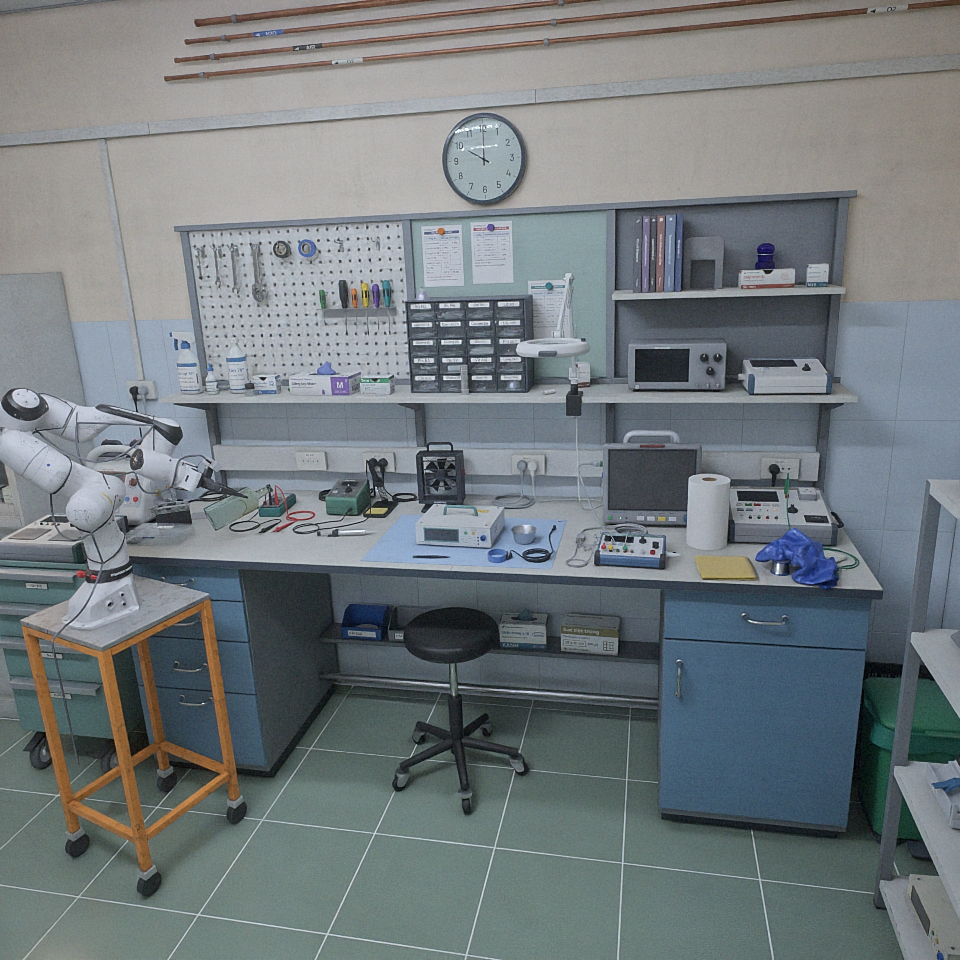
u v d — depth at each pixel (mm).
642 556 2304
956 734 2253
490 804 2686
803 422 2755
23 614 2731
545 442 2969
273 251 2890
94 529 2197
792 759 2359
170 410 3261
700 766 2429
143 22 2831
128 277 3126
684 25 2486
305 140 2832
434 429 3045
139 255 3093
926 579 1918
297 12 2671
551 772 2837
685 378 2570
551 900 2281
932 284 2551
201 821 2662
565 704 3251
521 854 2458
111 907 2322
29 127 3035
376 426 3092
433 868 2418
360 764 2925
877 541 2820
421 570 2381
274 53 2768
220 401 2862
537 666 3250
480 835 2546
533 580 2314
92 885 2408
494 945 2142
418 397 2702
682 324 2729
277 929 2222
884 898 2136
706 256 2554
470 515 2598
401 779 2752
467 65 2650
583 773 2823
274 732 2848
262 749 2768
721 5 2414
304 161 2855
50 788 2863
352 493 2886
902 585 2847
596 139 2633
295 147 2847
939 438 2679
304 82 2775
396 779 2758
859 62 2399
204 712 2773
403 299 2887
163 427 2440
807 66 2430
